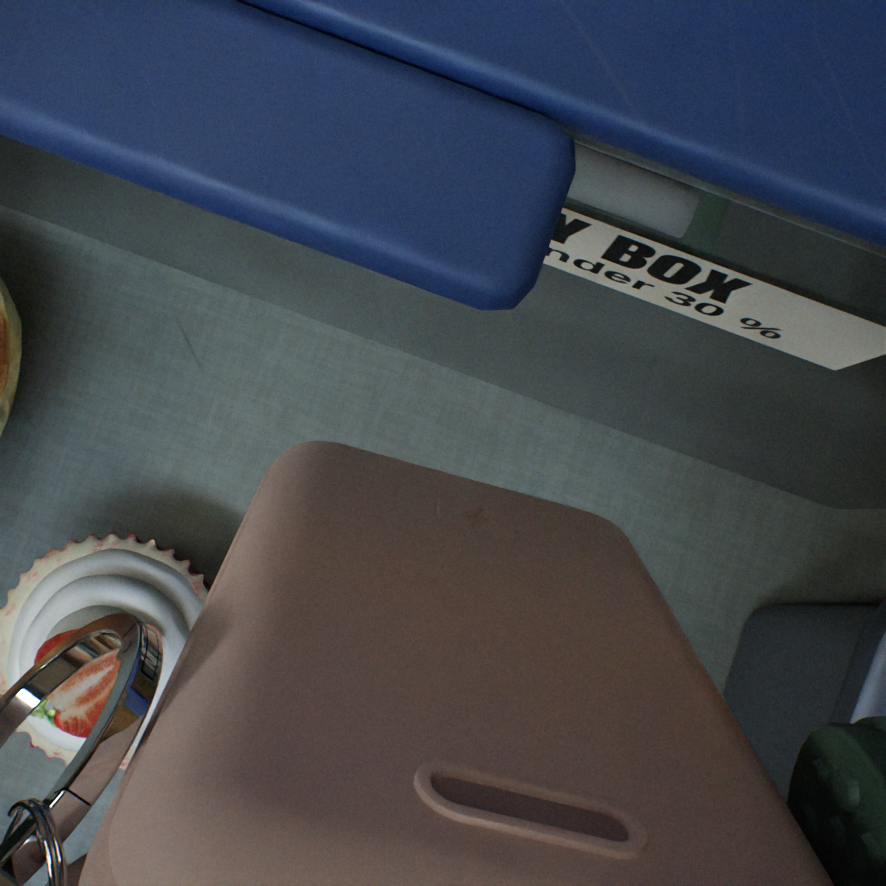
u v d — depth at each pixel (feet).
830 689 0.814
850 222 0.311
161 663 0.237
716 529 1.101
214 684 0.224
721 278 0.494
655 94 0.305
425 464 1.091
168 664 0.893
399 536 0.339
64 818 0.205
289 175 0.299
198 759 0.195
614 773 0.232
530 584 0.332
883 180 0.307
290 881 0.175
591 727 0.250
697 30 0.307
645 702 0.273
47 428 1.075
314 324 1.094
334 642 0.253
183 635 0.906
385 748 0.214
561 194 0.307
